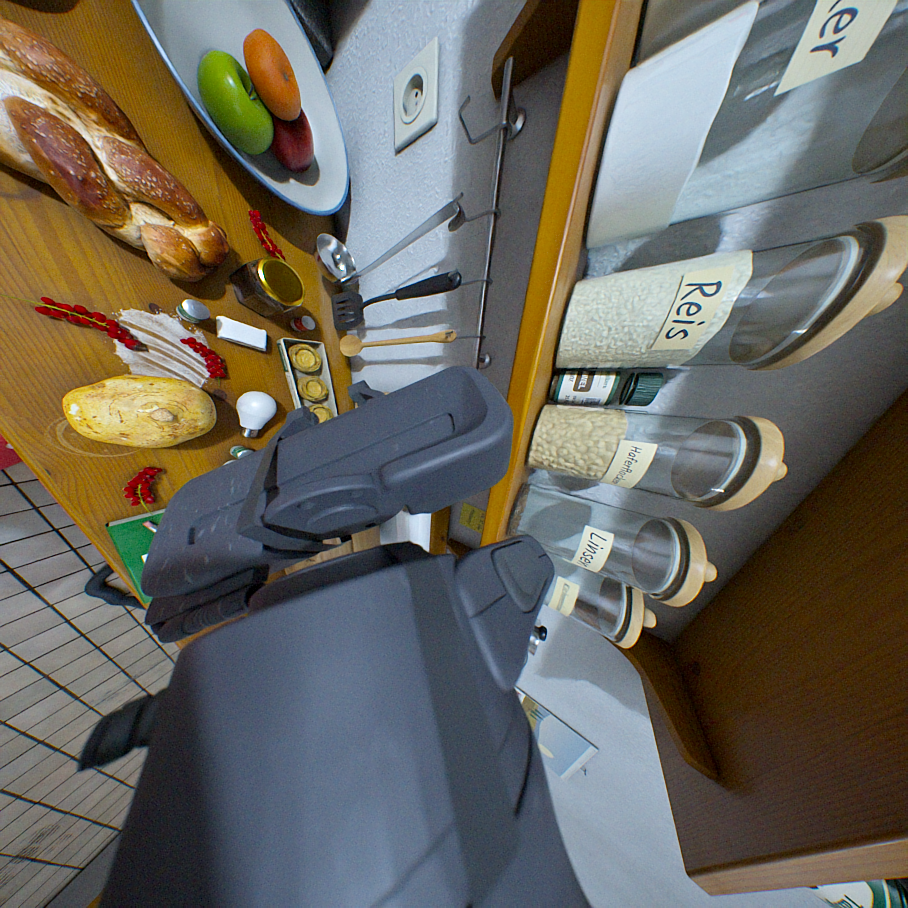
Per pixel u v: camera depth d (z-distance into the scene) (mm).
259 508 99
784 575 221
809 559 206
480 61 260
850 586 176
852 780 149
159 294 291
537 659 519
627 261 244
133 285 273
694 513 279
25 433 241
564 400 255
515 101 254
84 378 261
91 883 952
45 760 816
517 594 72
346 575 59
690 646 303
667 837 466
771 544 241
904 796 130
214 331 342
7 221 209
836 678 169
